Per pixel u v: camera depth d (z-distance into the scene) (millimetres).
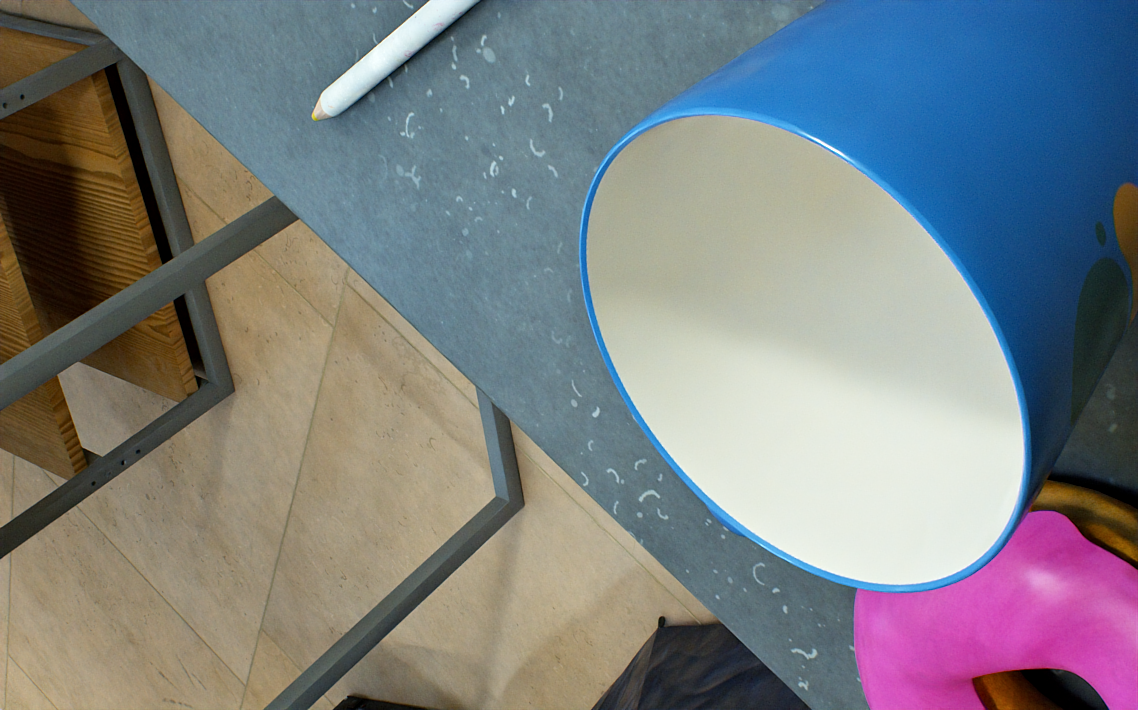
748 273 315
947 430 299
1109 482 370
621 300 296
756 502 299
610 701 1804
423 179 484
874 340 319
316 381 2082
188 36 530
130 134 2100
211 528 2480
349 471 2132
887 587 276
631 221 290
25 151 2169
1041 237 238
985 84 248
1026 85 251
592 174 435
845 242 327
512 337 491
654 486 479
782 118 236
